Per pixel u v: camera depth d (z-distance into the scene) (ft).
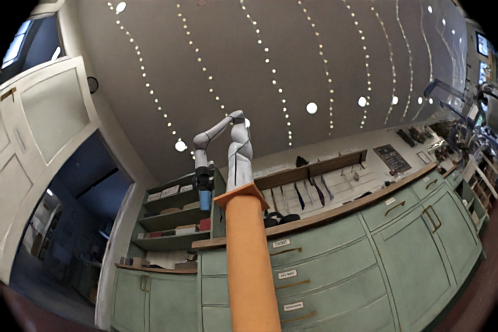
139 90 4.614
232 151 2.225
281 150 7.553
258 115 6.269
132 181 6.082
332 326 1.127
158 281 3.027
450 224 1.013
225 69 4.815
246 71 4.957
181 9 2.697
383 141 6.168
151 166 7.280
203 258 2.349
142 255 4.998
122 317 2.090
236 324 0.774
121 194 8.352
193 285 2.880
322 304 1.412
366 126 6.795
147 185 7.070
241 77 5.107
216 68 4.739
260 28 3.742
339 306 1.301
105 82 3.740
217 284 1.981
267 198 5.814
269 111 6.182
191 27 3.374
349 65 4.625
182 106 5.564
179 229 4.720
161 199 5.988
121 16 1.913
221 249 2.408
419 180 1.944
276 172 5.857
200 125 6.269
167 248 5.075
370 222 1.951
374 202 2.144
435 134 4.994
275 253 2.023
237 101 5.770
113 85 4.010
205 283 2.019
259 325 0.732
